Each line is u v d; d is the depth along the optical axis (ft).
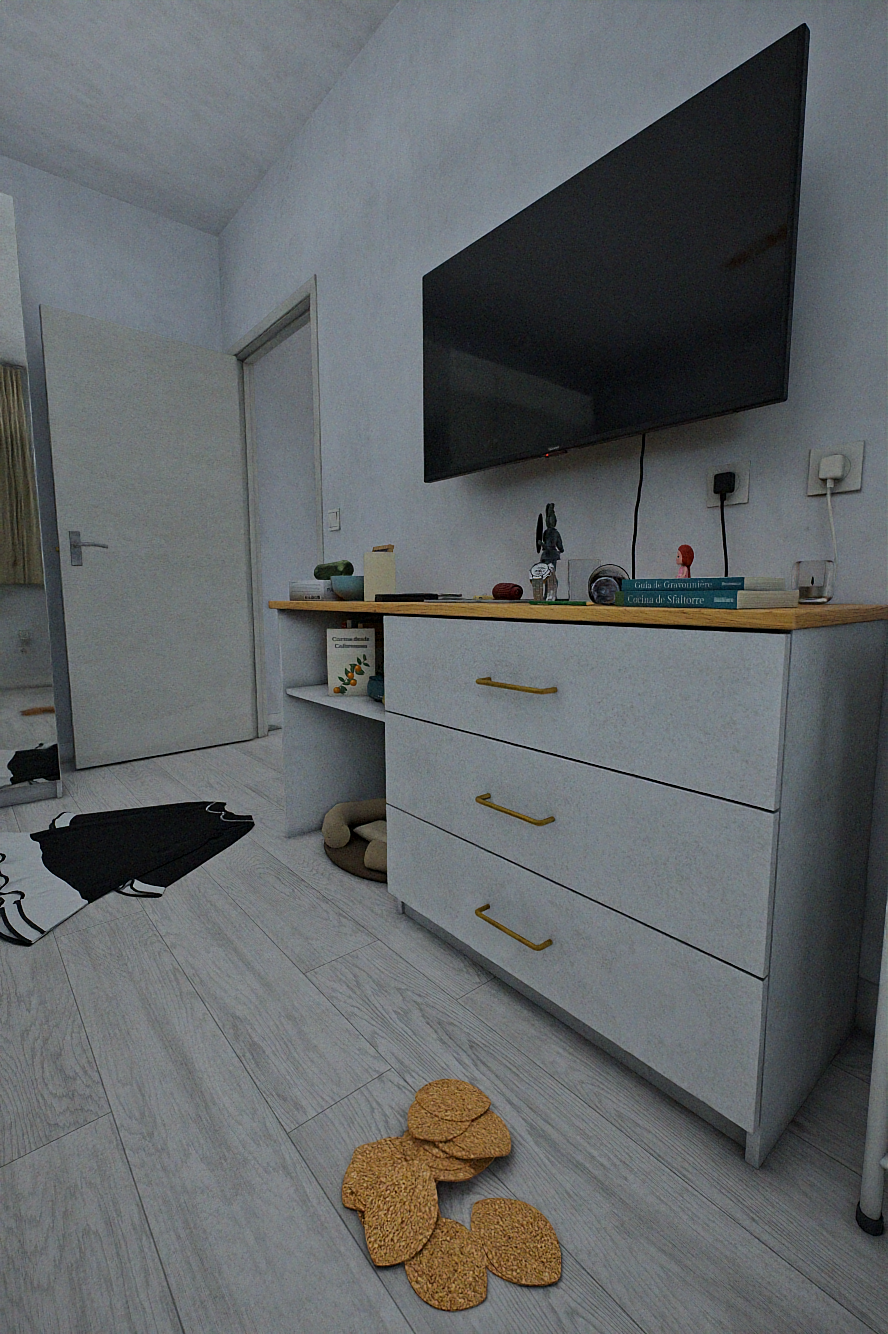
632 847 3.012
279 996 3.884
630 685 2.948
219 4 6.134
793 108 3.062
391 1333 2.113
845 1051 3.404
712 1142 2.843
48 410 8.256
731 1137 2.861
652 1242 2.406
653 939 2.960
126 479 8.972
